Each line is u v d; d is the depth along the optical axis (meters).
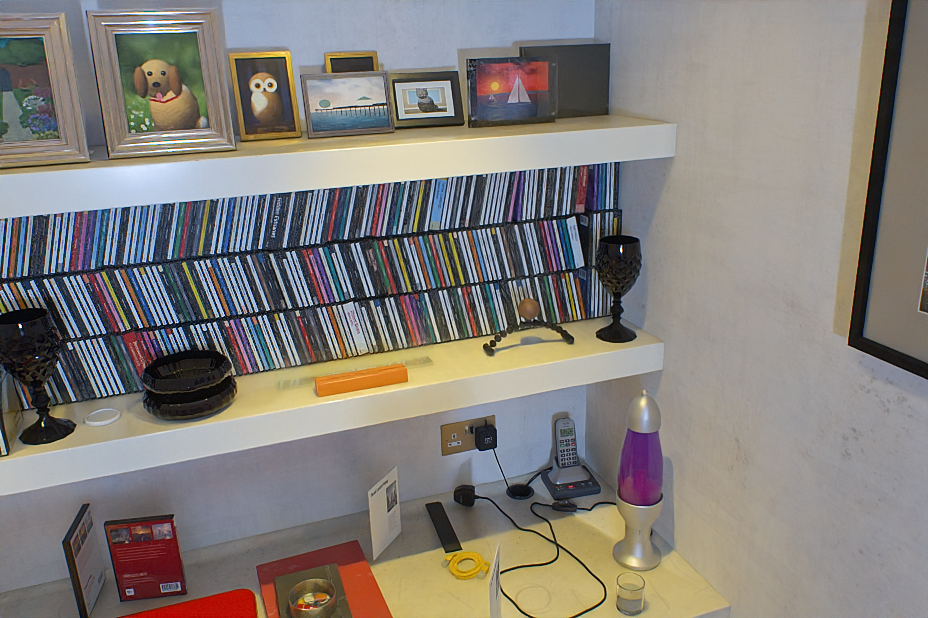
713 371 1.480
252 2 1.465
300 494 1.817
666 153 1.488
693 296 1.507
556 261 1.694
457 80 1.560
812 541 1.289
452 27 1.608
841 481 1.208
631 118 1.589
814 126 1.158
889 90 0.993
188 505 1.730
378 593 1.567
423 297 1.611
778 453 1.338
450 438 1.907
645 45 1.539
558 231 1.671
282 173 1.253
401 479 1.899
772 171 1.255
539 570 1.653
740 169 1.327
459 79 1.646
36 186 1.139
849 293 1.140
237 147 1.340
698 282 1.485
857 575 1.205
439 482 1.940
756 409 1.377
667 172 1.530
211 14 1.260
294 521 1.833
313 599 1.521
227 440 1.360
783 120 1.216
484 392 1.511
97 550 1.637
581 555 1.696
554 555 1.700
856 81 1.075
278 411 1.377
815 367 1.226
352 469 1.844
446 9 1.593
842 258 1.143
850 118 1.094
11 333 1.219
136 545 1.564
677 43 1.441
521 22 1.655
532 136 1.382
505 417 1.949
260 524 1.805
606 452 1.950
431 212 1.560
